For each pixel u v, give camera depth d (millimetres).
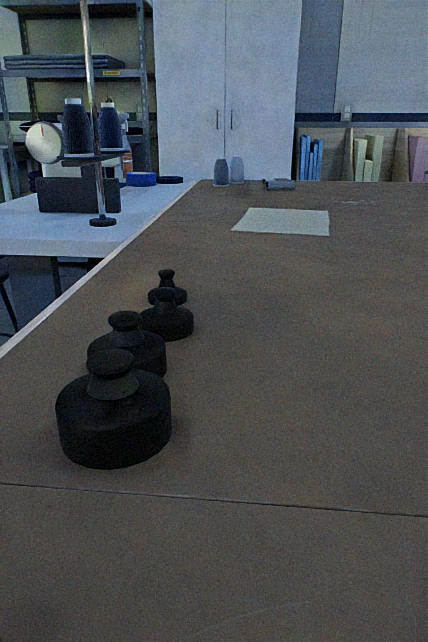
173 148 3154
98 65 3023
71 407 373
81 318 648
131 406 371
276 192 1799
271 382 491
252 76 2942
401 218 1324
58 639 247
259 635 250
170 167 3204
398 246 1027
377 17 3141
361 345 573
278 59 2891
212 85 2984
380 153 3052
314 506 334
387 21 3144
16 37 3409
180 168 3200
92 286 774
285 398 463
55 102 3553
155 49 2938
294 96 2961
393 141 3395
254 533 311
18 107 3594
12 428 417
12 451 388
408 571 285
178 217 1328
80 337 592
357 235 1125
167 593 272
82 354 549
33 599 268
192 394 469
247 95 2987
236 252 976
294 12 2789
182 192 1801
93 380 381
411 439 404
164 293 581
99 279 808
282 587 275
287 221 1275
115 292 747
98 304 698
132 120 3546
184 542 304
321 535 310
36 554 296
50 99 3548
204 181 2119
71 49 3403
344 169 3412
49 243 1083
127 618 258
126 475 362
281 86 2947
